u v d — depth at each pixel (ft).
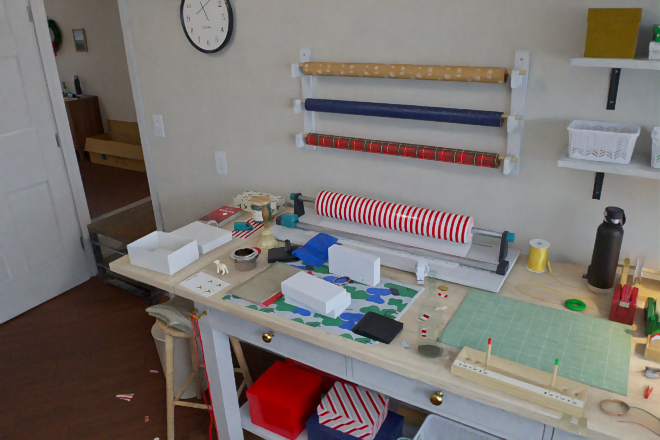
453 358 4.209
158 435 7.358
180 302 6.738
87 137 21.646
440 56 5.678
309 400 6.328
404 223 5.963
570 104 5.131
